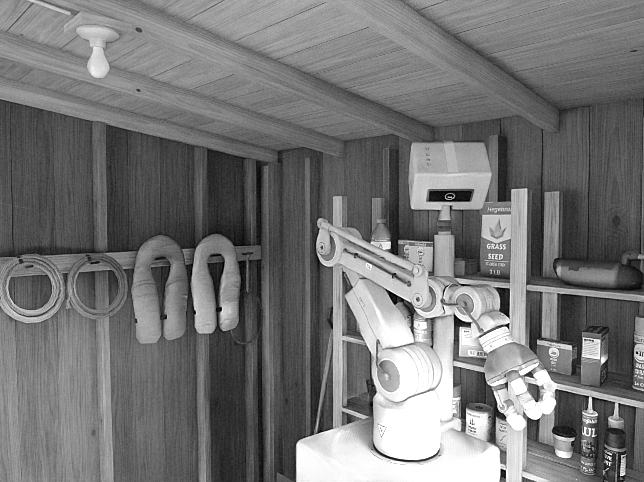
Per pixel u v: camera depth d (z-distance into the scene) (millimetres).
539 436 2086
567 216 2099
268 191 3375
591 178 2028
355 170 2929
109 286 2745
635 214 1919
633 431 1941
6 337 2406
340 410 2496
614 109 1959
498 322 964
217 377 3237
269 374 3425
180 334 2864
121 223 2781
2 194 2379
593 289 1683
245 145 3239
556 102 2023
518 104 1846
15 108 2405
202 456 3116
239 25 1582
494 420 2276
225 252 3042
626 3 1260
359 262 1239
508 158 2275
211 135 3065
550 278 2001
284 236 3397
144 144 2859
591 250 2036
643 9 1279
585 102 1992
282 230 3409
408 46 1424
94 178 2649
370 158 2847
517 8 1337
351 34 1581
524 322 1823
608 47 1508
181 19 1571
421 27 1421
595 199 2020
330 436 1235
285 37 1643
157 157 2915
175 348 3027
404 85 1988
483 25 1447
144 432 2904
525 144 2217
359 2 1241
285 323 3416
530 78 1803
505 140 2270
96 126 2612
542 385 939
